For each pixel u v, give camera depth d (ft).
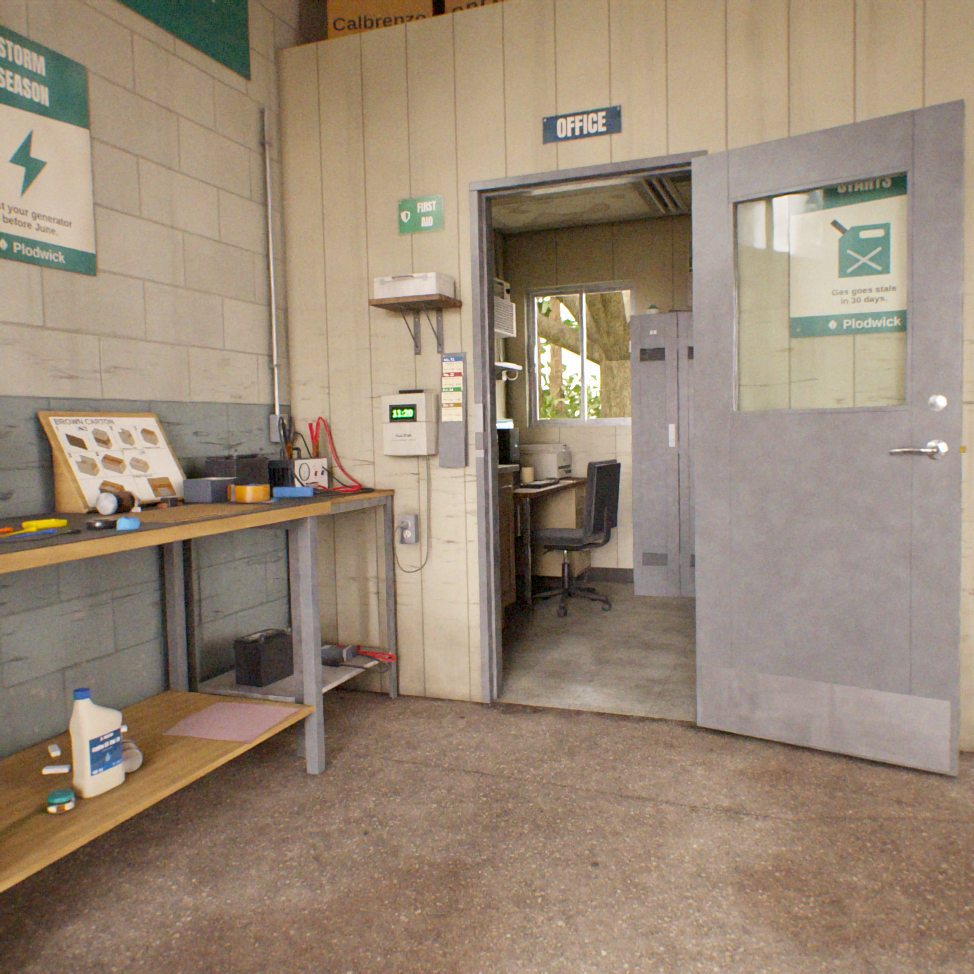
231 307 10.740
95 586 8.706
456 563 11.193
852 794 8.157
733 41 9.545
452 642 11.288
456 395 10.939
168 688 9.688
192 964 5.774
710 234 9.549
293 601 9.350
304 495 8.798
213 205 10.420
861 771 8.688
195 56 10.120
